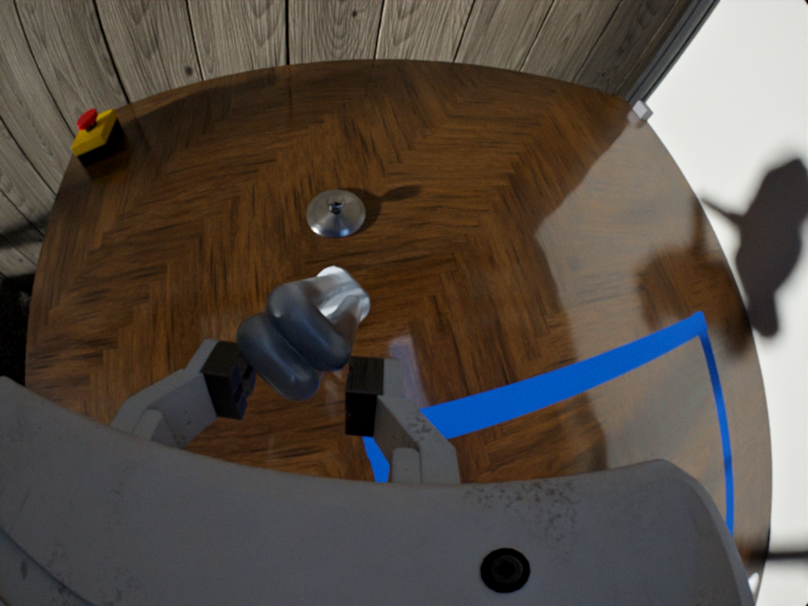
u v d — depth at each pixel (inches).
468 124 19.31
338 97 18.50
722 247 21.55
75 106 16.28
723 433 14.91
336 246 14.84
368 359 3.81
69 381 10.30
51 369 10.16
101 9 10.19
